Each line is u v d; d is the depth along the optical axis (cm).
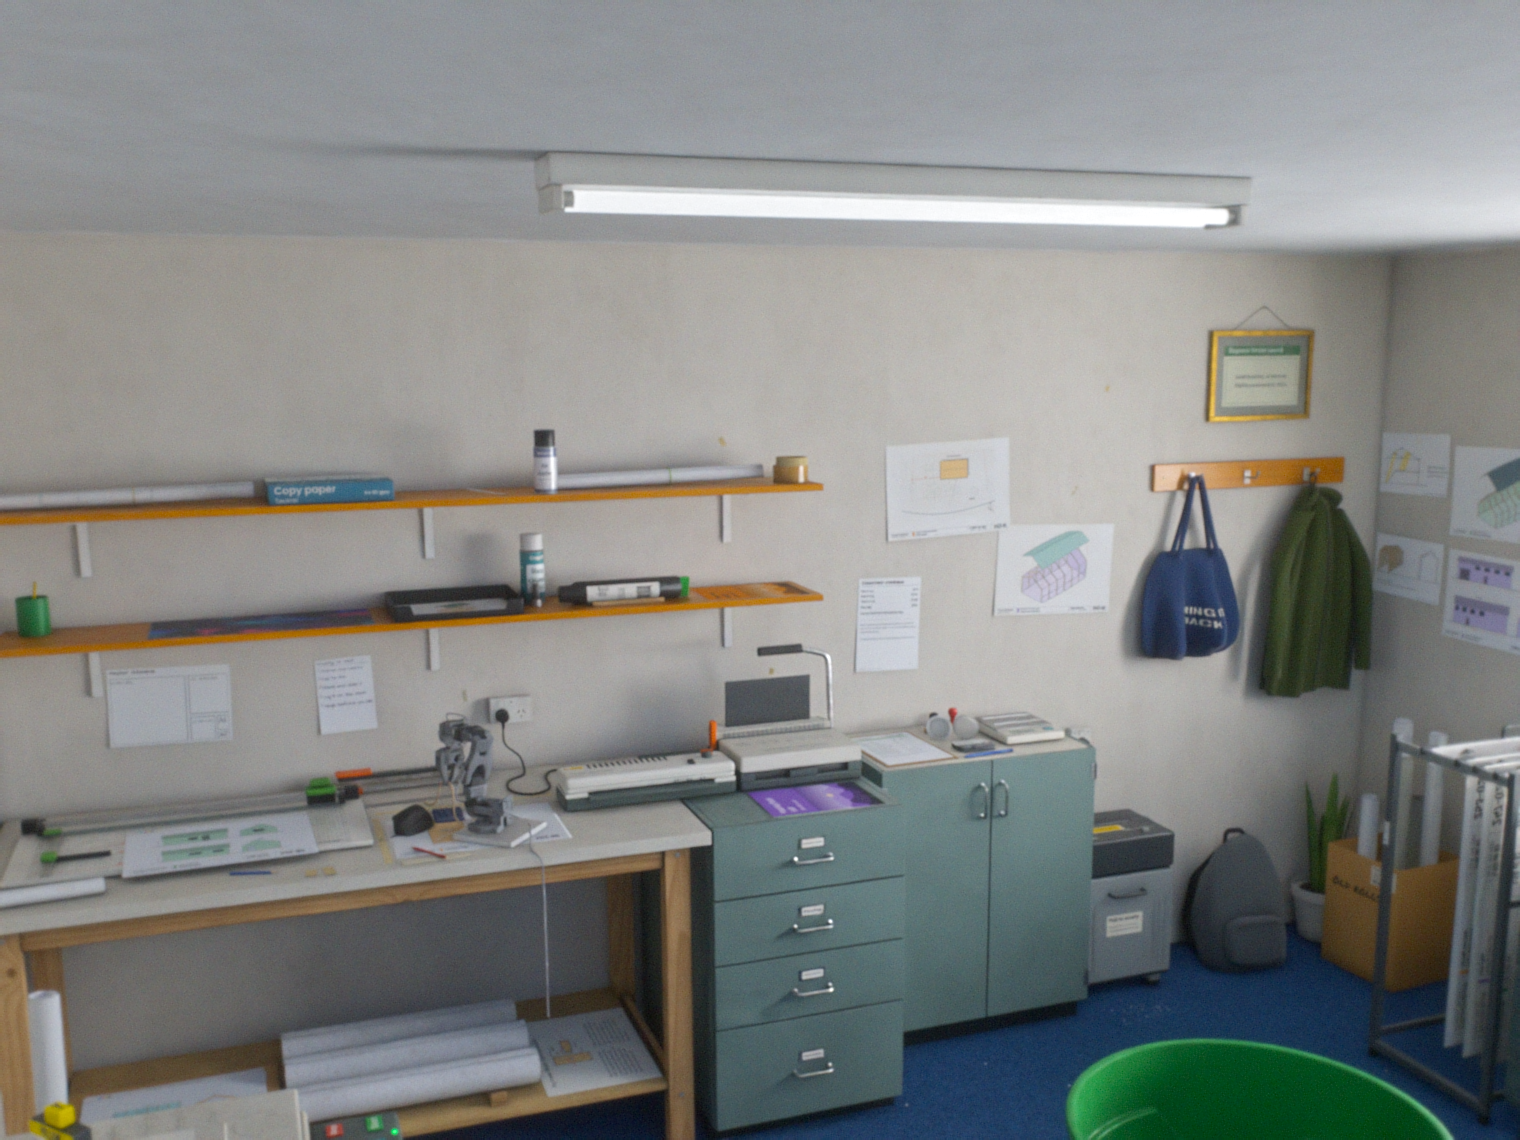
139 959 384.3
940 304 432.4
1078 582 464.4
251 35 131.6
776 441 421.8
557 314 394.2
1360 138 204.2
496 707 403.0
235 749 383.9
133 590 369.0
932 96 166.5
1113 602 470.6
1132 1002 455.5
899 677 448.2
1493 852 384.4
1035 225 352.1
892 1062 385.7
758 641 430.1
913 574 444.1
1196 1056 270.9
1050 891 429.3
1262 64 148.7
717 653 426.3
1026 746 428.1
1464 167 239.9
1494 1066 379.5
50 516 336.1
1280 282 472.3
